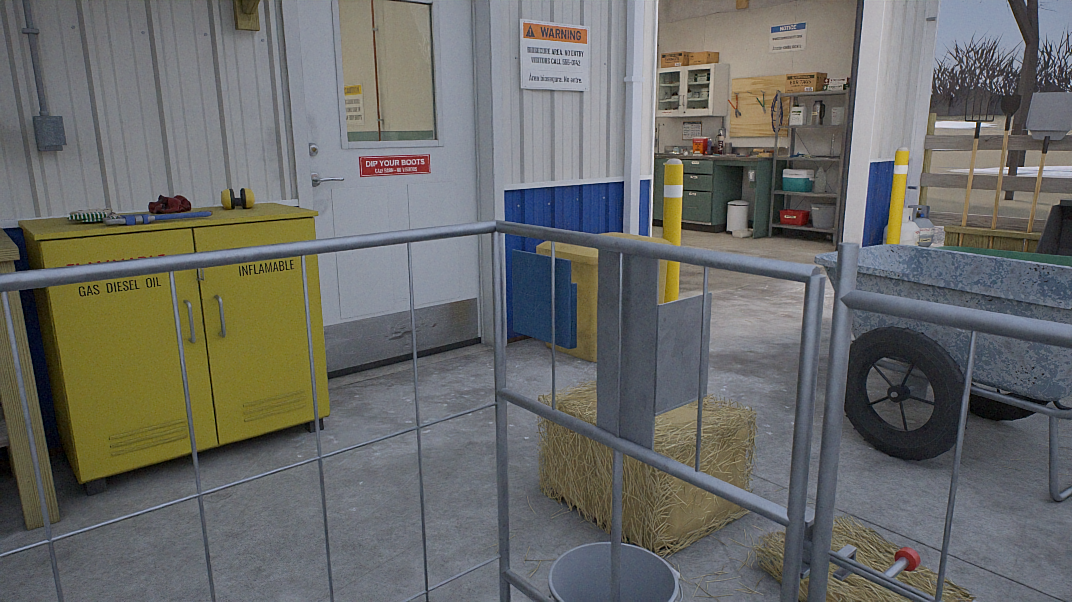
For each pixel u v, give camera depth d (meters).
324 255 3.476
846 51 7.496
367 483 2.530
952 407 2.460
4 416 2.196
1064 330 0.627
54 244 2.238
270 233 2.667
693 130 9.128
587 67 4.176
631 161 4.461
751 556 2.073
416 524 2.262
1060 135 6.186
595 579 1.516
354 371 3.684
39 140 2.454
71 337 2.311
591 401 2.318
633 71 4.337
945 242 6.963
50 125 2.527
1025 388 2.356
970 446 2.768
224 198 2.801
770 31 8.112
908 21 6.661
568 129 4.195
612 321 1.087
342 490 2.482
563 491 2.347
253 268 2.649
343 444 2.849
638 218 4.591
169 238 2.448
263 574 2.014
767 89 8.235
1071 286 2.660
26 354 2.165
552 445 2.350
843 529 2.139
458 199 3.920
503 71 3.829
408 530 2.228
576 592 1.498
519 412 3.153
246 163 3.056
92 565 2.065
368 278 3.646
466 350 4.055
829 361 0.802
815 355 0.819
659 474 2.008
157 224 2.410
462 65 3.793
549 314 1.202
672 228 4.481
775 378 3.545
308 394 2.875
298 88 3.114
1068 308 2.167
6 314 0.822
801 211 8.029
